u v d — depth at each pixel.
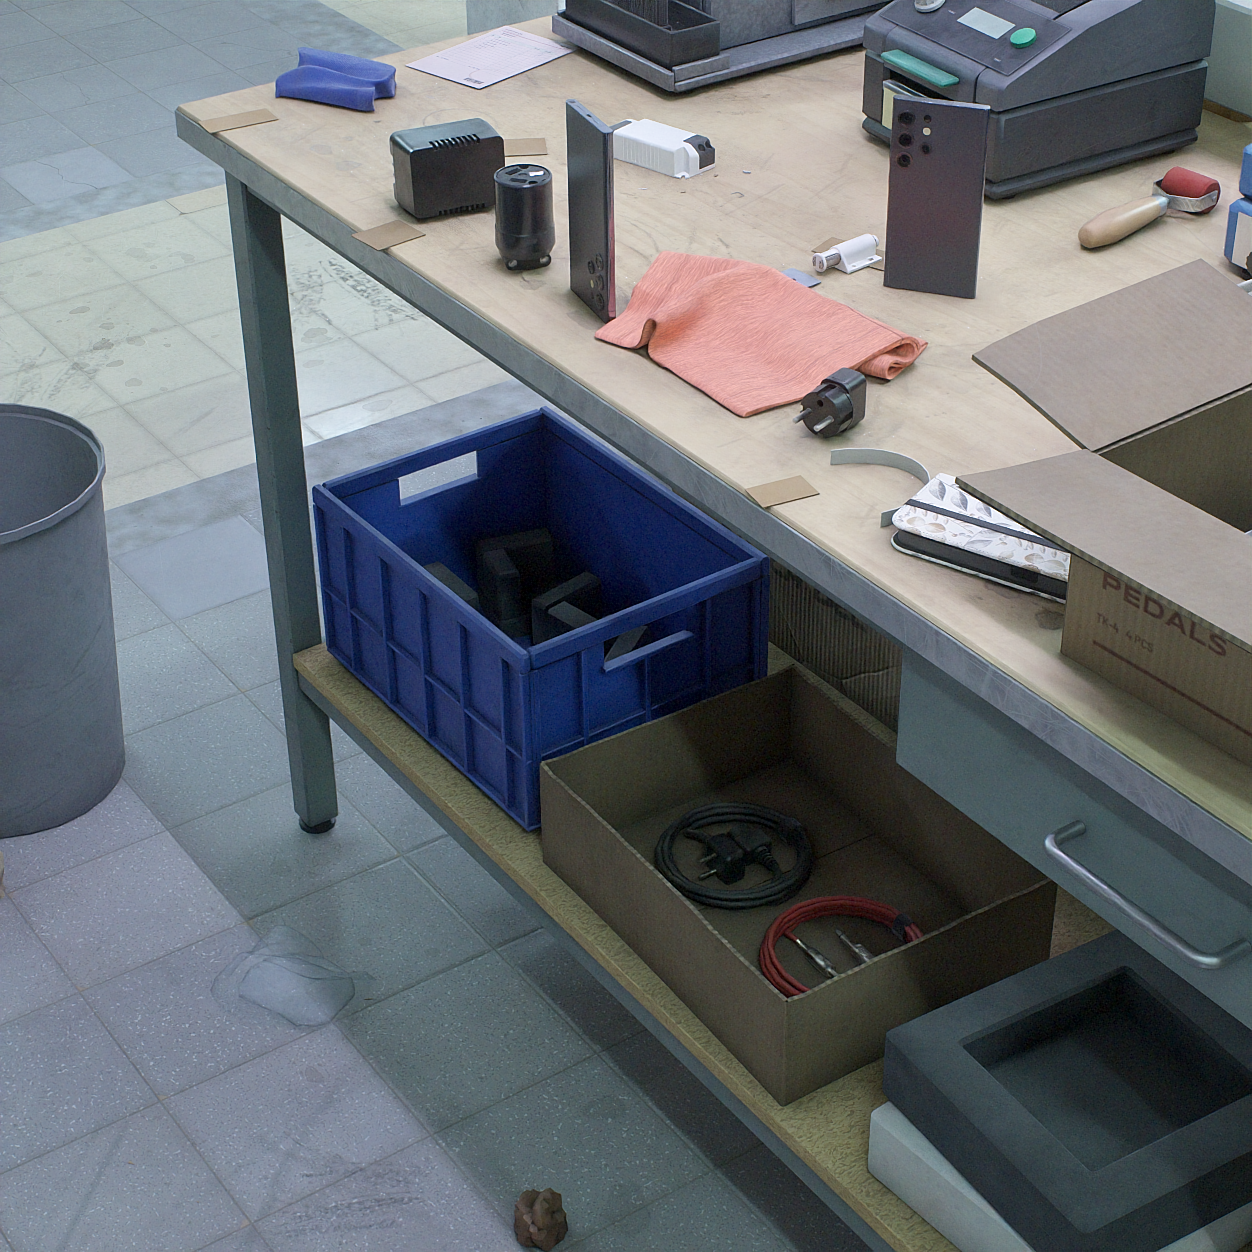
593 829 2.208
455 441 2.585
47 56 4.960
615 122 2.281
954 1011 1.942
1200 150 2.209
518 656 2.240
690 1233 2.270
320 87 2.320
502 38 2.475
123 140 4.572
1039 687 1.490
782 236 2.059
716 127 2.268
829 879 2.295
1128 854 1.485
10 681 2.659
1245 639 1.231
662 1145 2.366
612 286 1.901
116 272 4.076
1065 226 2.070
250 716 2.984
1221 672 1.411
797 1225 2.277
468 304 1.957
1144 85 2.128
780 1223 2.279
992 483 1.374
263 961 2.600
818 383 1.813
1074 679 1.497
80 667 2.717
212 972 2.586
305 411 3.652
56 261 4.116
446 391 3.702
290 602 2.605
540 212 1.970
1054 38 2.059
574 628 2.499
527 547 2.638
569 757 2.277
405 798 2.840
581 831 2.232
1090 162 2.141
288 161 2.210
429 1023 2.516
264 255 2.386
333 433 3.593
